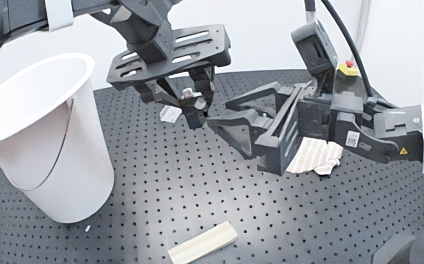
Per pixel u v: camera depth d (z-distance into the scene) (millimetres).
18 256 310
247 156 260
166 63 231
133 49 206
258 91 295
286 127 203
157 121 647
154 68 235
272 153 204
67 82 429
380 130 193
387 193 451
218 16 720
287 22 773
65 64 402
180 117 660
